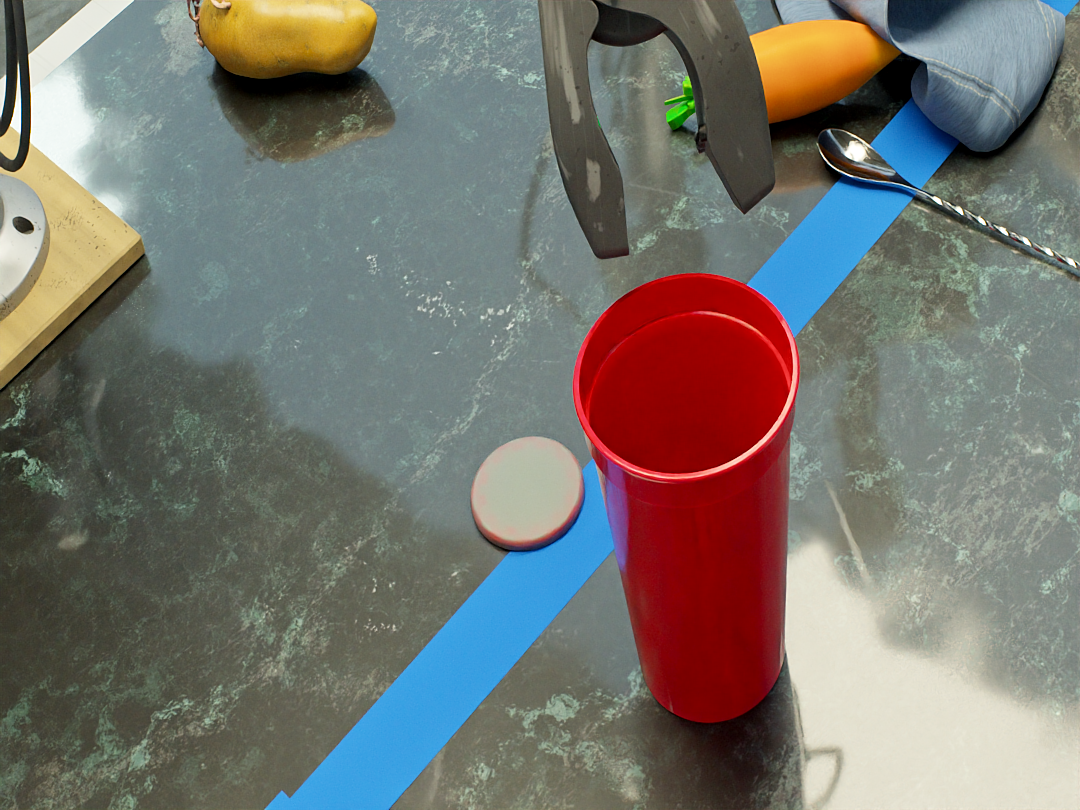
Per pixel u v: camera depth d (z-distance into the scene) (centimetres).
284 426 101.6
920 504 92.5
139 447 102.3
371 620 93.5
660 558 80.2
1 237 108.4
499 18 118.0
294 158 113.6
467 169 110.7
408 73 116.4
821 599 90.2
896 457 94.3
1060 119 105.9
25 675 94.7
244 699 92.0
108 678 93.9
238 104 117.2
